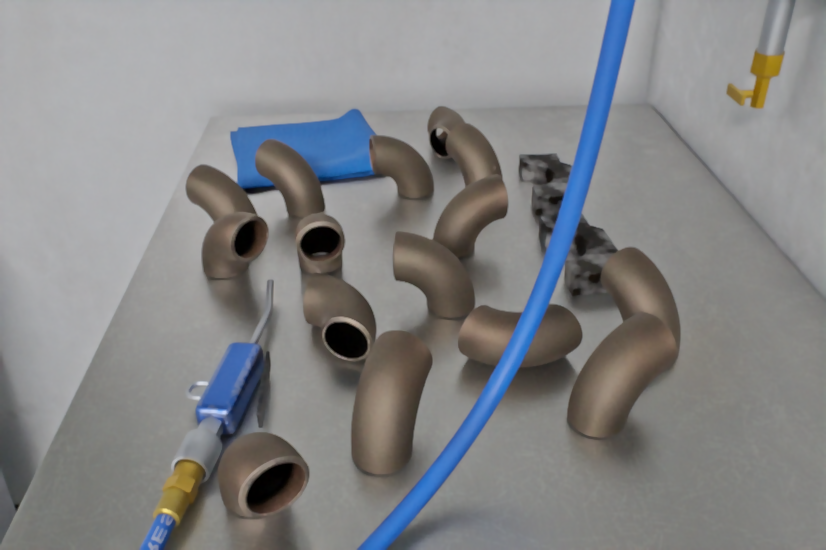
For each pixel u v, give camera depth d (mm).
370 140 823
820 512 467
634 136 974
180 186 870
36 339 1288
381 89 1080
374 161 836
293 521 468
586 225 732
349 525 464
